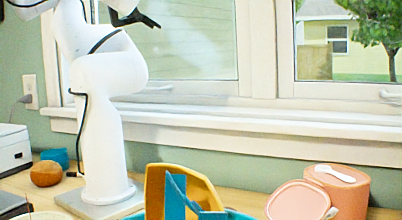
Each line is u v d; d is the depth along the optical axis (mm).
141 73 784
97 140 743
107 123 745
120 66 752
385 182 689
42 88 1168
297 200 613
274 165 806
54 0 835
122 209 732
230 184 873
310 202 591
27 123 1255
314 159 744
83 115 722
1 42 1259
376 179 697
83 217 719
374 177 699
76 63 716
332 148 720
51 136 1191
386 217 654
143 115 914
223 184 883
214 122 814
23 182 946
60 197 798
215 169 886
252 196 812
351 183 586
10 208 664
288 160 787
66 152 1050
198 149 899
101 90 728
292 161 783
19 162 1029
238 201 790
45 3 826
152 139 948
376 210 688
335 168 663
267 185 824
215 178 891
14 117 1296
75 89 726
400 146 650
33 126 1238
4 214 651
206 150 888
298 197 618
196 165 911
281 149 777
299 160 774
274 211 626
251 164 834
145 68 794
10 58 1242
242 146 822
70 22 798
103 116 738
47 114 1116
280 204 631
